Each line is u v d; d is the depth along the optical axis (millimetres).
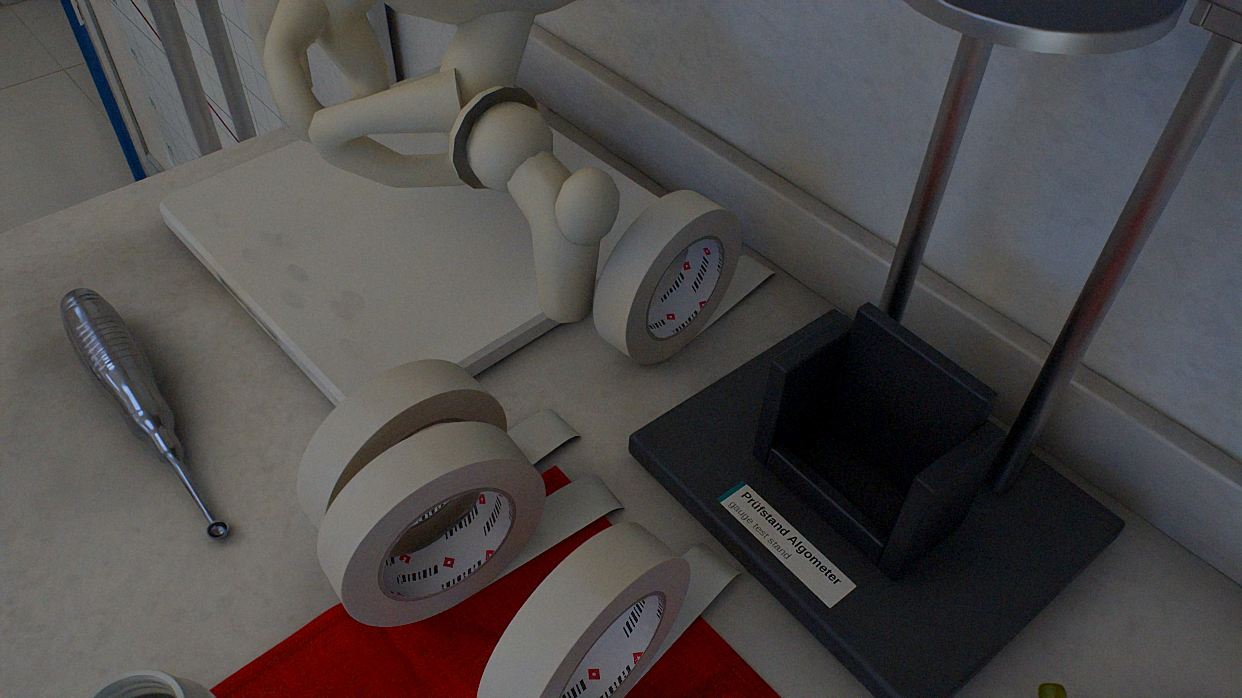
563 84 663
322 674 390
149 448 471
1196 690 396
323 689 386
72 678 389
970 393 377
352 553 346
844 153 516
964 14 242
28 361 510
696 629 409
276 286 532
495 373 511
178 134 1703
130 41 1652
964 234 480
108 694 300
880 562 408
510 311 522
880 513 433
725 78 561
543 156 442
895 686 376
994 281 479
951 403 388
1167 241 400
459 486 360
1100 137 401
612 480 464
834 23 481
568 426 484
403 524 354
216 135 815
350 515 351
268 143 655
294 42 501
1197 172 377
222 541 435
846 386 437
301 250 554
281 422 485
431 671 393
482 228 571
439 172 510
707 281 519
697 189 601
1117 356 444
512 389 504
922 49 448
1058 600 424
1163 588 429
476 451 362
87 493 452
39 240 579
